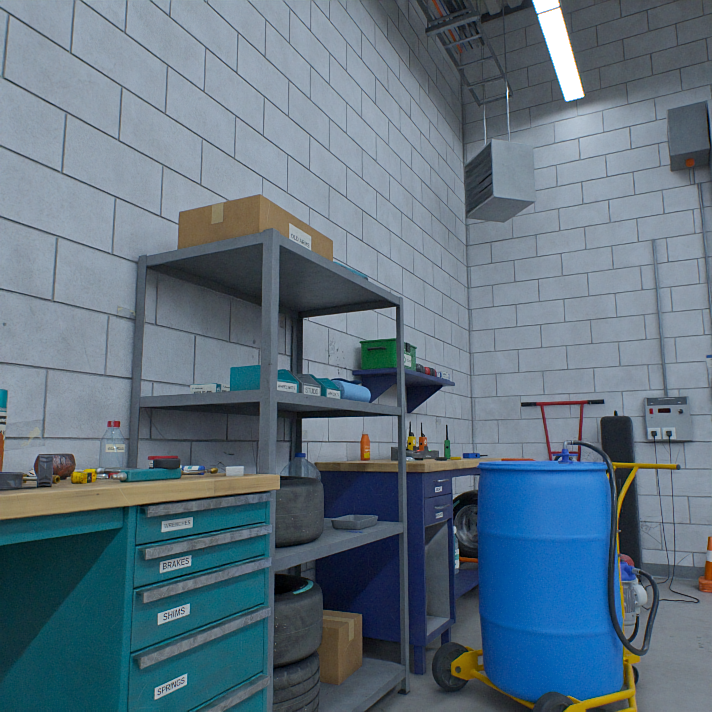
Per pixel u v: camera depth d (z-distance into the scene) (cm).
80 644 122.5
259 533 153.6
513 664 215.4
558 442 496.7
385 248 393.9
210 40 251.0
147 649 122.5
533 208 531.5
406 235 428.0
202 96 243.9
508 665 216.9
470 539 410.3
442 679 239.9
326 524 247.2
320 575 288.2
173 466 140.0
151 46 220.8
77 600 124.6
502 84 560.5
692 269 466.7
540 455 501.5
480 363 535.7
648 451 464.6
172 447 215.5
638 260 485.7
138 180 210.5
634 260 487.1
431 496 279.1
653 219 484.5
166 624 127.4
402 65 445.7
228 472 156.0
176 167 227.7
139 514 123.2
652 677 256.4
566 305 507.5
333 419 317.9
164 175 221.8
